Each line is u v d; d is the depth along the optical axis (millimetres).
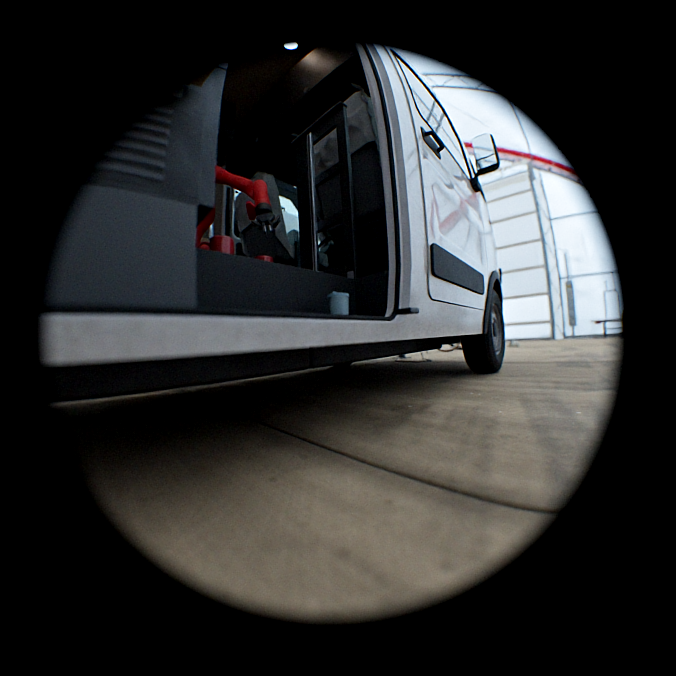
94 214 389
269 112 1751
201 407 1430
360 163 1360
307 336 599
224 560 361
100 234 398
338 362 1112
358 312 1107
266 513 493
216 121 583
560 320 6598
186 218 512
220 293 695
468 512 448
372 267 1428
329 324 649
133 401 1605
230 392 1868
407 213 936
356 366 3179
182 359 673
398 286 946
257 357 835
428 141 1124
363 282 1085
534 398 1175
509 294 7489
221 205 2296
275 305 821
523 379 1662
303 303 905
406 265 946
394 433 910
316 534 428
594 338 5542
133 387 583
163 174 477
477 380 1783
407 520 449
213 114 576
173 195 492
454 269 1212
